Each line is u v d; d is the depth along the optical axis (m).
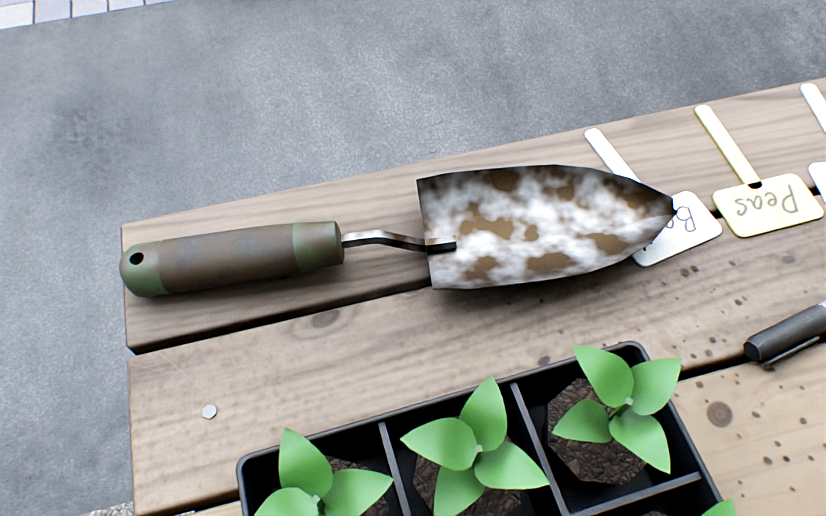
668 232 0.382
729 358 0.347
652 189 0.371
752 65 1.714
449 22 1.794
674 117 0.431
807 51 1.742
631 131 0.425
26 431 1.216
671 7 1.830
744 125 0.428
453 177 0.378
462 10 1.820
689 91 1.666
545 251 0.363
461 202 0.378
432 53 1.732
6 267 1.395
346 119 1.612
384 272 0.370
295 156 1.552
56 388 1.259
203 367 0.341
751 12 1.821
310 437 0.268
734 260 0.375
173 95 1.651
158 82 1.674
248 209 0.392
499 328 0.353
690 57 1.729
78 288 1.370
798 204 0.393
